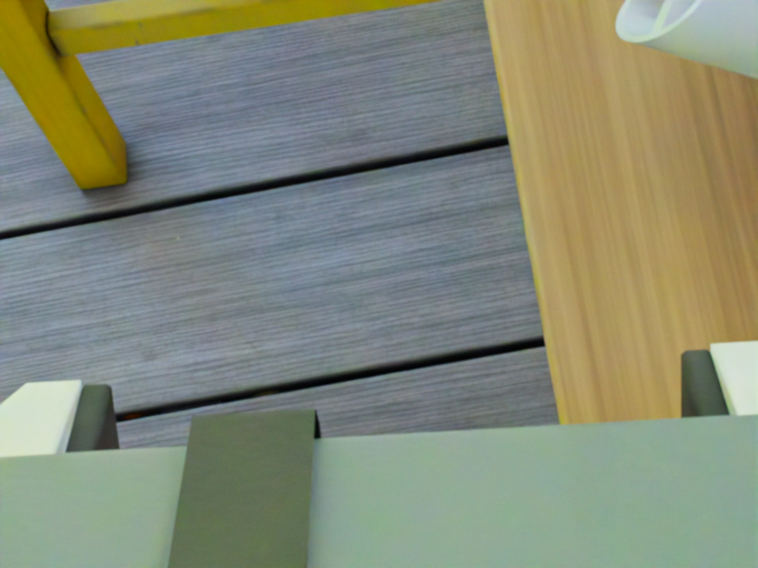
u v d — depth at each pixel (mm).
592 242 563
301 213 1412
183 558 75
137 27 1272
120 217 1447
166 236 1421
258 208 1419
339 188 1415
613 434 82
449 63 1440
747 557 74
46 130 1362
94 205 1439
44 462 83
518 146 578
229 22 1275
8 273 1428
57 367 1395
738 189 563
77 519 79
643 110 577
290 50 1463
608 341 552
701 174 567
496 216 1390
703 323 550
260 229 1412
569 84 583
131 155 1449
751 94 574
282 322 1383
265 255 1404
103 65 1481
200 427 83
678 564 74
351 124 1433
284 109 1446
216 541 75
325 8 1269
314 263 1396
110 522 79
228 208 1422
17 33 1253
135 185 1440
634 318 553
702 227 560
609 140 575
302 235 1406
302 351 1373
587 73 584
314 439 84
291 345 1376
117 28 1271
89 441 135
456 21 1452
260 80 1457
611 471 80
